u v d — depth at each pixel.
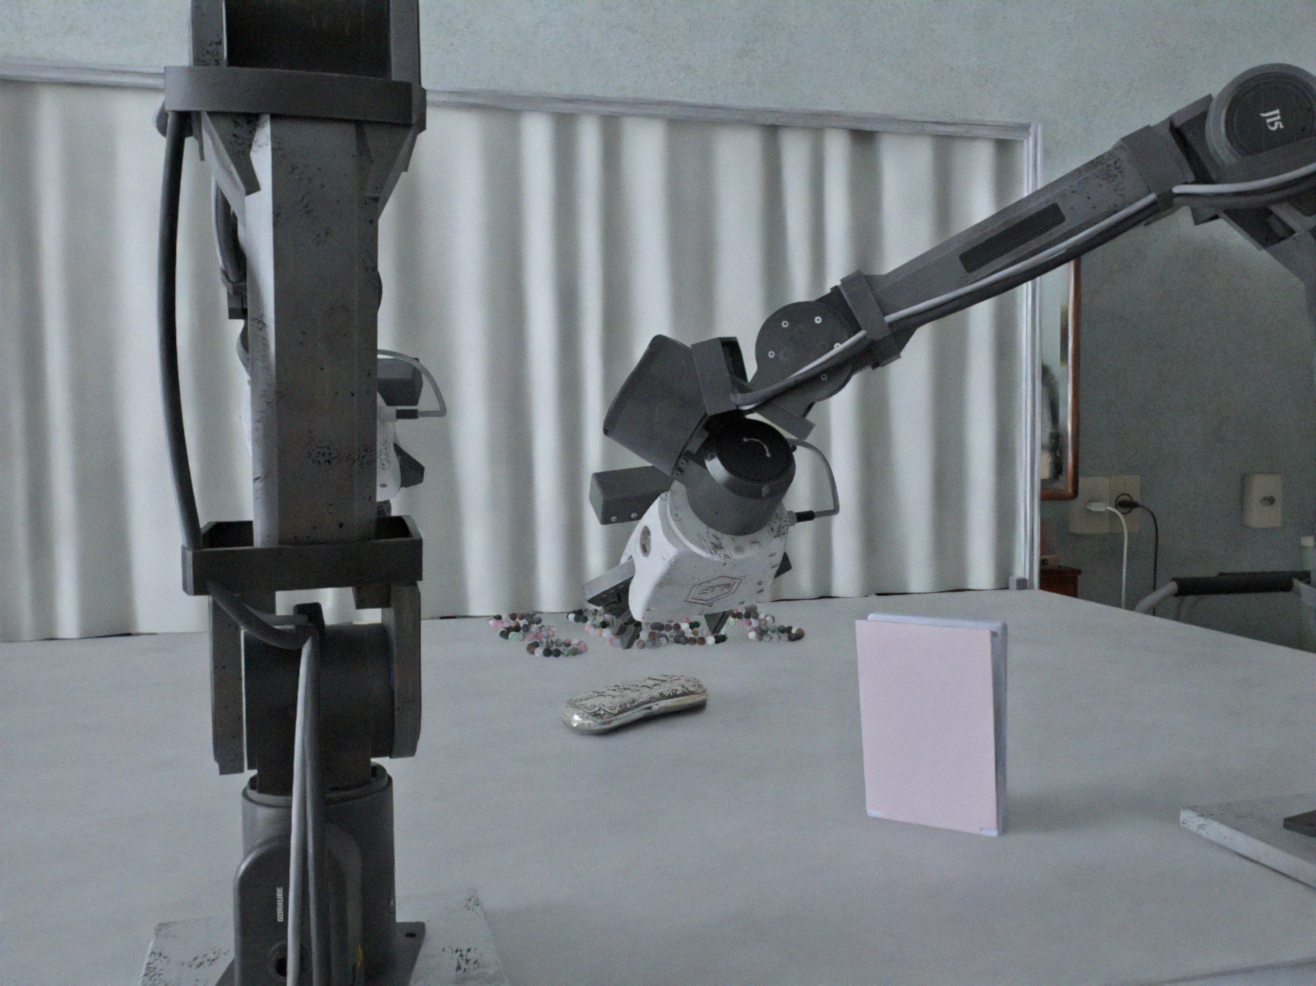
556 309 1.580
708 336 1.646
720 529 0.761
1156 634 1.401
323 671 0.508
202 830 0.762
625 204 1.609
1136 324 2.553
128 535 1.469
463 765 0.899
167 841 0.742
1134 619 1.503
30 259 1.416
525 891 0.659
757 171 1.647
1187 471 2.600
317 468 0.478
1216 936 0.594
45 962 0.578
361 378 0.474
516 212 1.570
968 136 1.736
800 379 0.701
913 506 1.741
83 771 0.892
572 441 1.599
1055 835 0.738
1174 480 2.594
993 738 0.722
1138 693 1.108
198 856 0.716
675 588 0.812
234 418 1.486
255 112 0.435
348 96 0.443
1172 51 2.540
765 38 2.332
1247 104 0.651
